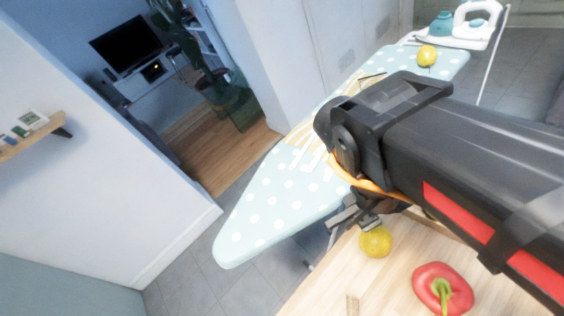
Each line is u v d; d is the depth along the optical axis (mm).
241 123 2650
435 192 120
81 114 1093
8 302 963
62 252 1273
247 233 657
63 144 1095
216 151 2470
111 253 1449
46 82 982
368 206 274
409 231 490
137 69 4226
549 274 82
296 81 1872
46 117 1023
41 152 1058
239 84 3231
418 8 2507
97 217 1315
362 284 457
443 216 123
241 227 677
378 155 150
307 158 763
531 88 1667
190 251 1765
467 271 416
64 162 1124
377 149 146
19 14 3434
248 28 1445
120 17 4135
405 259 460
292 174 741
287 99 1887
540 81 1679
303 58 1824
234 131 2595
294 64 1791
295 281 1374
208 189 2137
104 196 1295
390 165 150
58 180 1137
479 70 1943
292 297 485
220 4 1458
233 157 2310
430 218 459
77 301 1221
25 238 1146
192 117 3157
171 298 1571
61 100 1032
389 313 415
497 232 89
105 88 4385
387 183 167
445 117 128
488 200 90
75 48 3932
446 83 141
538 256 80
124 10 4133
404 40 1053
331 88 2186
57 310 1102
